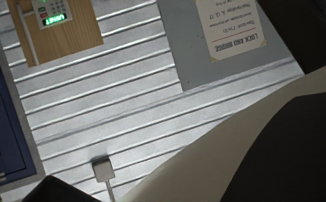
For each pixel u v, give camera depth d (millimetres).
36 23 4085
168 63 4252
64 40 4124
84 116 4238
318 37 71
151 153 4335
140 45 4210
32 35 4094
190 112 4325
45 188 89
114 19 4162
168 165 56
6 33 4090
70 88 4197
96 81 4211
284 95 54
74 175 4293
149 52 4225
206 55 4256
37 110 4197
